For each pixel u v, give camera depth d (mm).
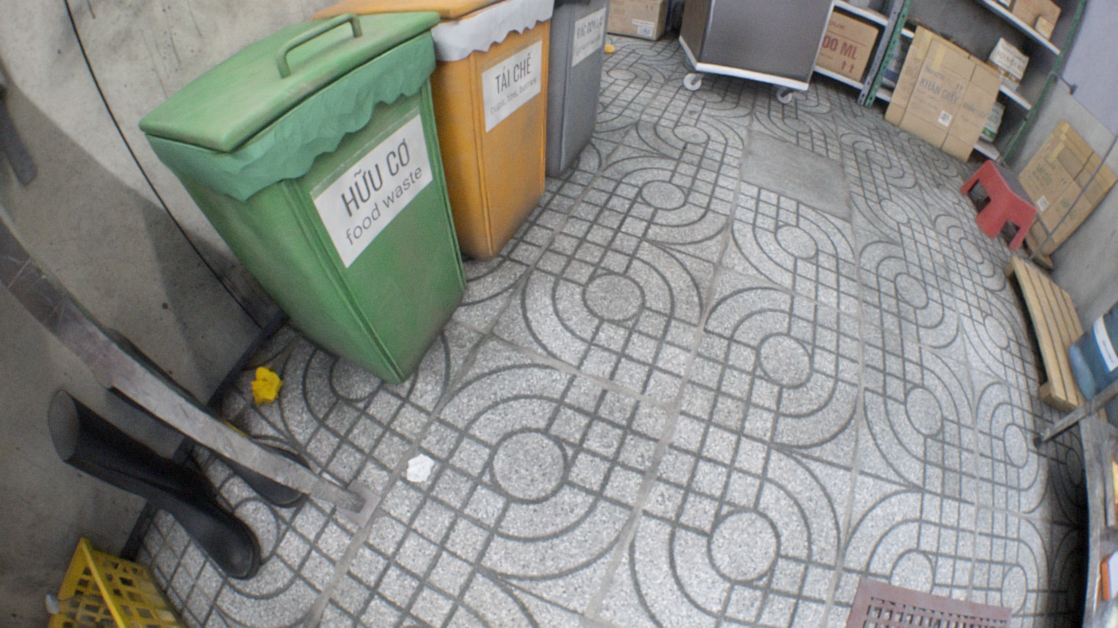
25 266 87
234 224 420
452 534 574
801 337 832
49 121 189
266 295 743
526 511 607
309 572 495
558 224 1021
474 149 680
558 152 1070
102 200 327
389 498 600
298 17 550
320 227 409
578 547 573
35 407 225
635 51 1881
